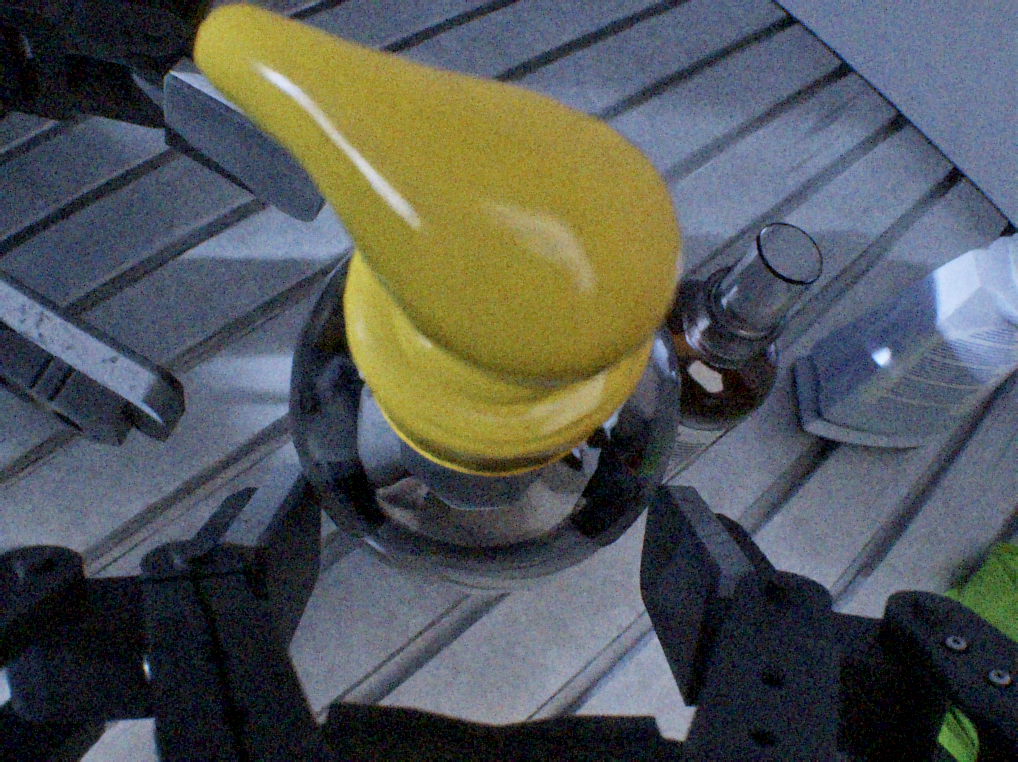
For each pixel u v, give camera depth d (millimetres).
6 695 245
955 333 271
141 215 337
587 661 290
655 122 417
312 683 270
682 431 235
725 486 332
